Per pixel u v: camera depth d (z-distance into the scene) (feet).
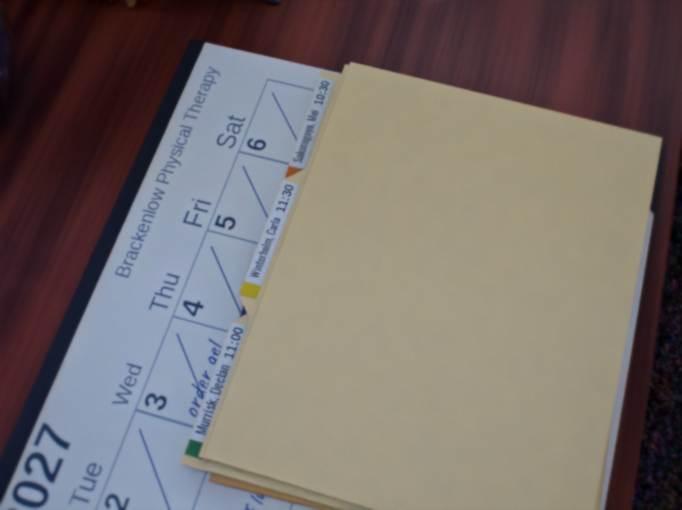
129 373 1.992
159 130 2.263
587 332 1.940
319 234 2.051
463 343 1.934
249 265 2.034
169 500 1.872
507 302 1.973
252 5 2.453
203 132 2.261
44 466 1.905
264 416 1.871
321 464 1.827
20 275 2.114
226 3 2.458
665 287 5.918
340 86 2.242
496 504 1.787
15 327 2.058
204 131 2.262
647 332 2.032
